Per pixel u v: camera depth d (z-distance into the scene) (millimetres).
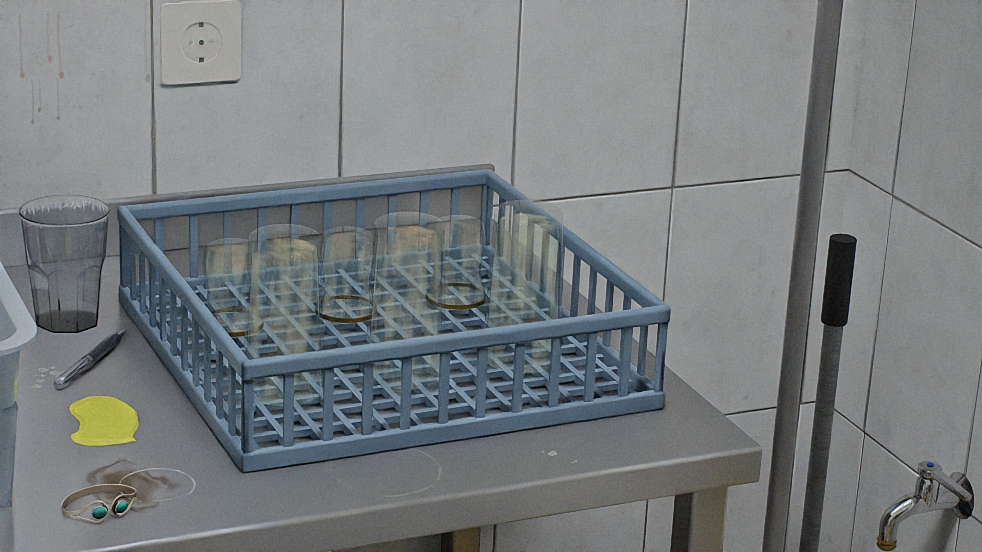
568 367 1991
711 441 1881
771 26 2455
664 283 2526
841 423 2645
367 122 2299
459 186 2218
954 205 2376
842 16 2489
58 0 2120
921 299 2455
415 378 1953
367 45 2267
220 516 1714
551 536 2591
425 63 2301
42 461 1789
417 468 1808
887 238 2511
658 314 1898
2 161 2156
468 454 1836
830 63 2144
